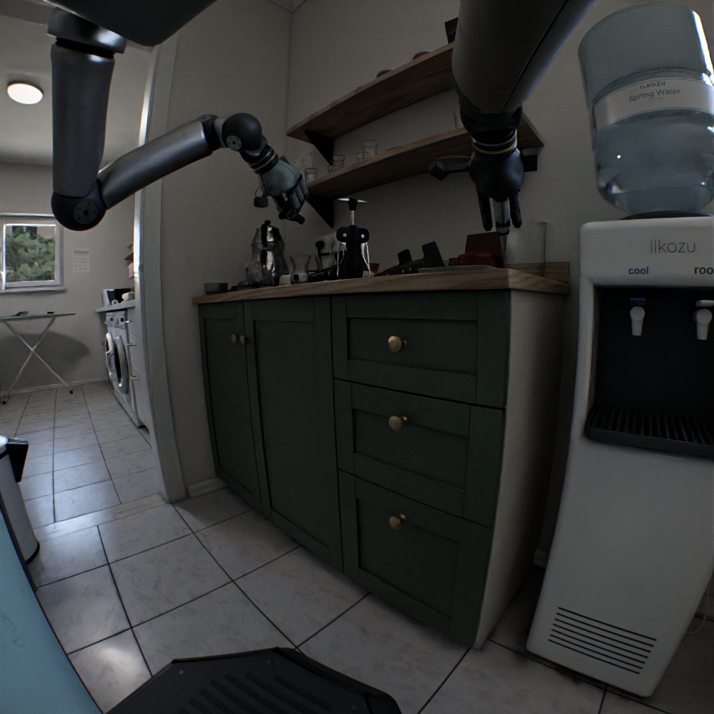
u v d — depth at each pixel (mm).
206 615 757
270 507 1109
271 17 1437
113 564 886
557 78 771
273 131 1566
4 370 2770
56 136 367
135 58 1720
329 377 812
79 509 1150
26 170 2721
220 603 808
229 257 1479
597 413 576
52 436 1877
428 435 646
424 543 676
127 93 2084
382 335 699
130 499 1293
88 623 639
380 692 426
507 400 548
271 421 1034
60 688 80
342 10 1271
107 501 1248
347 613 807
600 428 507
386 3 1107
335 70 1342
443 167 457
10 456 818
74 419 2254
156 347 1254
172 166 546
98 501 1235
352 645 699
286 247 1684
